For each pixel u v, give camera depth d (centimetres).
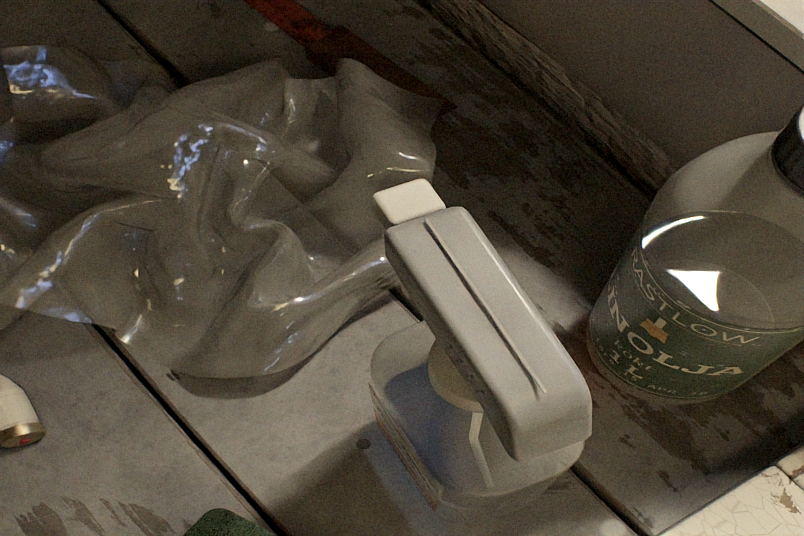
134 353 57.5
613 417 55.7
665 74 51.5
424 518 53.7
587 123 62.5
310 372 57.0
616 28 51.9
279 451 55.3
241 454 55.2
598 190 61.1
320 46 63.2
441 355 34.6
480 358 30.4
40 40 66.0
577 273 59.0
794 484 51.2
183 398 56.5
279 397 56.4
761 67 44.8
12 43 66.0
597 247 59.7
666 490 54.1
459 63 64.7
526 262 59.4
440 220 31.8
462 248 31.5
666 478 54.3
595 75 57.2
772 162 34.3
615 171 61.6
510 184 61.3
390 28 65.9
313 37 63.5
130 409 56.3
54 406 56.4
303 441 55.5
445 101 60.8
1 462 55.1
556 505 53.9
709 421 55.5
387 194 32.5
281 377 56.9
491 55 66.2
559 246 59.7
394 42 65.4
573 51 57.2
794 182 33.6
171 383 56.8
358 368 57.0
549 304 58.3
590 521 53.5
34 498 54.3
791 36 41.1
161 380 56.9
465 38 67.4
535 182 61.4
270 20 65.1
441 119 63.1
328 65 62.9
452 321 30.8
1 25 66.6
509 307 30.9
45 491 54.5
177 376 57.0
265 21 66.2
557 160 61.9
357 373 56.9
